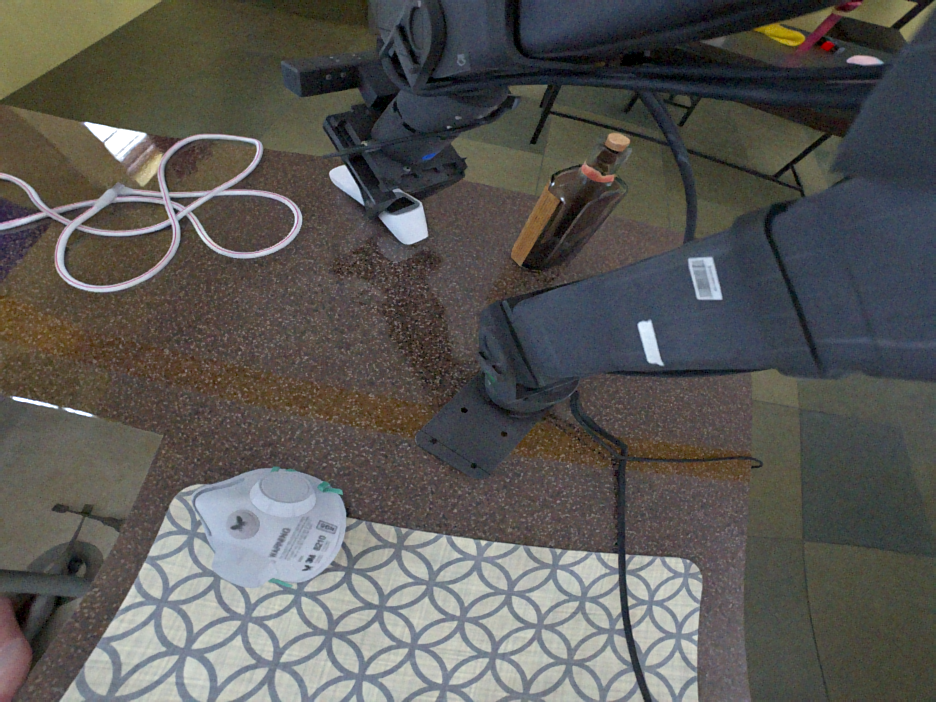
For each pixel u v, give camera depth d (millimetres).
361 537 302
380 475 330
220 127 1636
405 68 201
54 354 321
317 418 342
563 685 271
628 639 290
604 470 360
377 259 417
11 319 327
